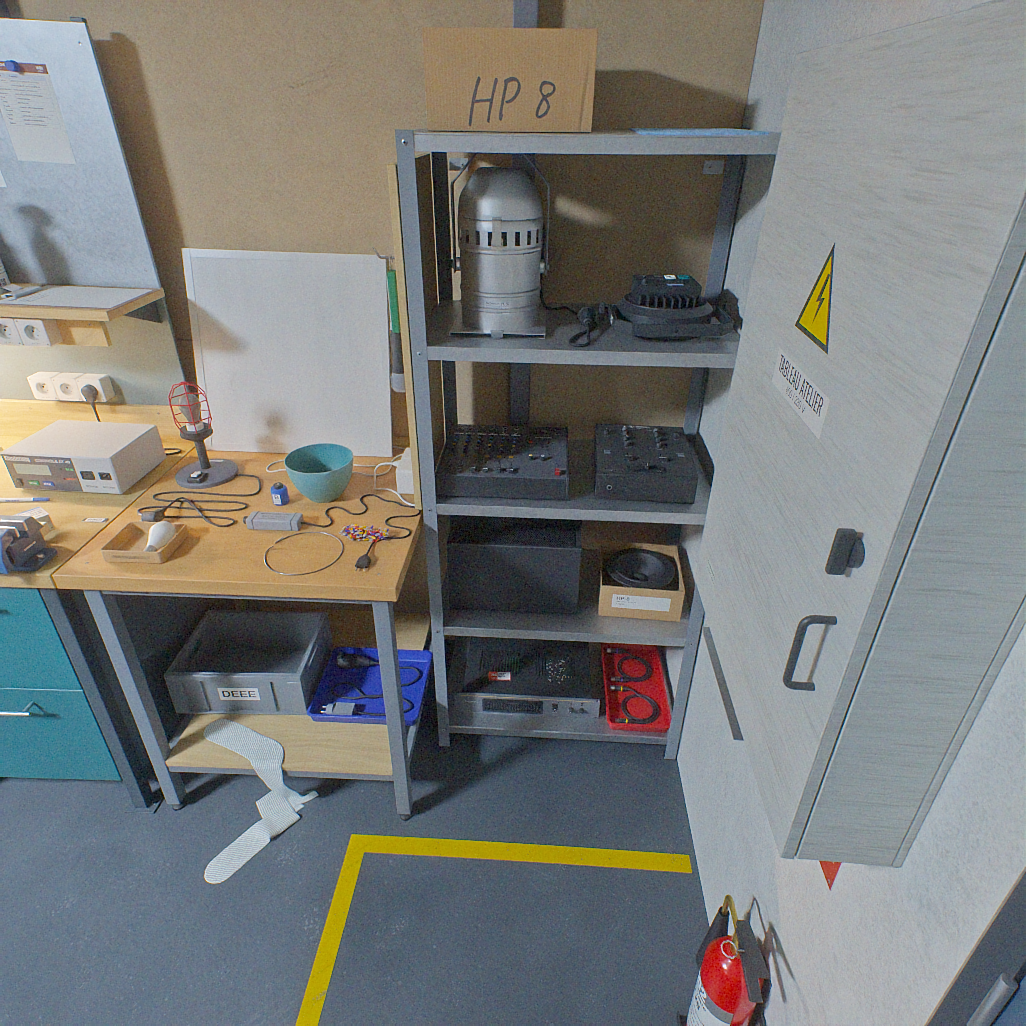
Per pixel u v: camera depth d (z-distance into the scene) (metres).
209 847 1.928
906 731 0.743
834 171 0.783
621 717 2.210
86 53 1.651
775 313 0.957
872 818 0.820
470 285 1.575
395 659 1.678
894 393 0.624
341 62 1.702
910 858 0.845
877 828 0.829
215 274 1.961
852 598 0.690
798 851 0.864
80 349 2.035
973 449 0.570
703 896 1.820
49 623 1.663
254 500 1.845
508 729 2.168
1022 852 0.660
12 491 1.873
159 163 1.845
